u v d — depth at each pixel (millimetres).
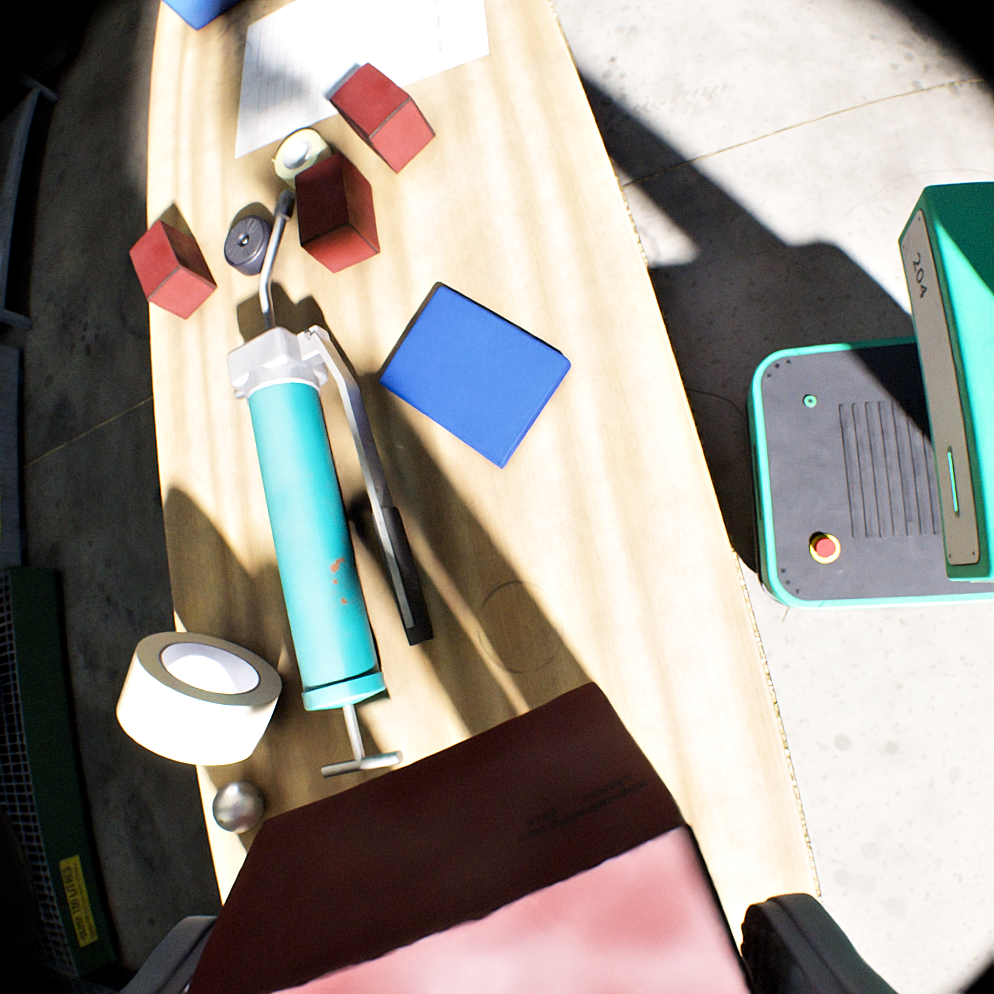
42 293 2208
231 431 532
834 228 1224
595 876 69
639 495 402
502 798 91
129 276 2002
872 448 934
